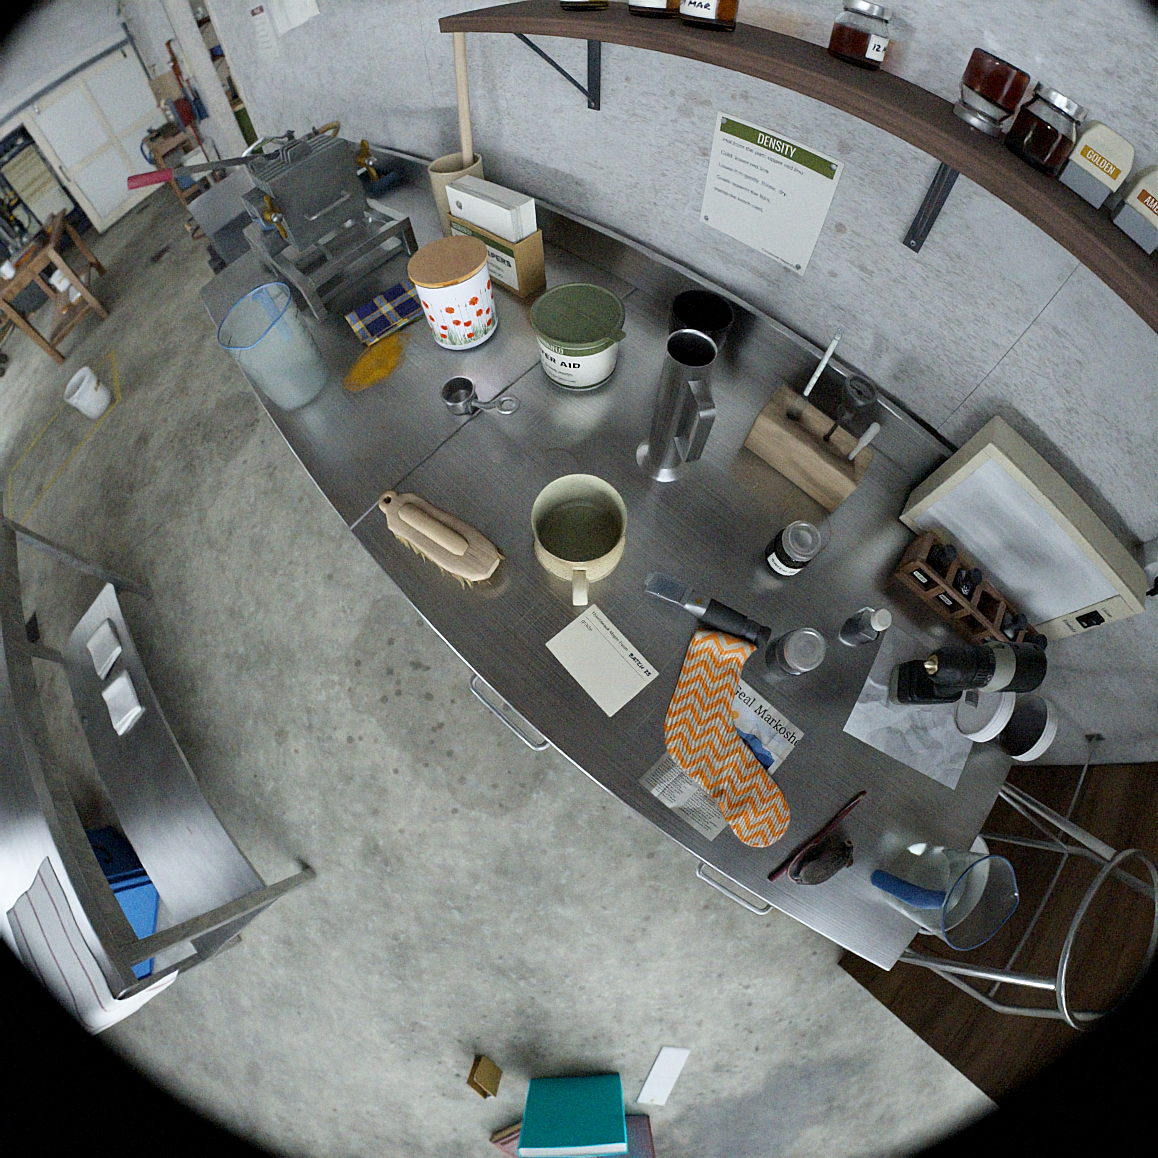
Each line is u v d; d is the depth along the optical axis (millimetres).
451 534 567
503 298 835
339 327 817
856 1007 756
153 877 739
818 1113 536
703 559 614
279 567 1495
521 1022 807
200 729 1192
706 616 555
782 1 311
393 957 896
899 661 539
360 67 837
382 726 1271
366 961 875
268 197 594
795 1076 640
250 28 930
